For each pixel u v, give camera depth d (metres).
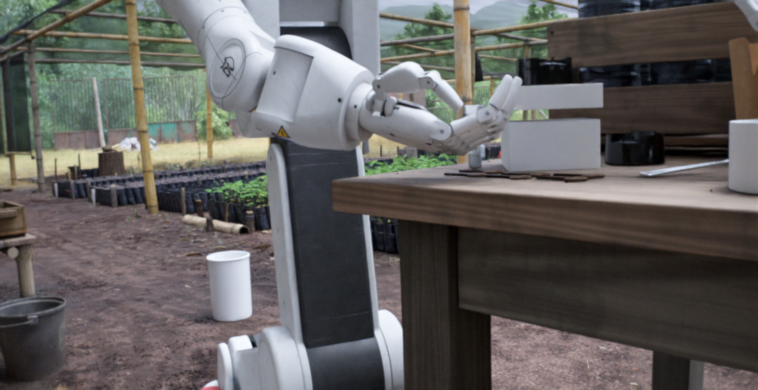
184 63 14.615
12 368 2.419
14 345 2.389
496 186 0.612
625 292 0.549
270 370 0.968
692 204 0.457
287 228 0.969
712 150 0.930
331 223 0.986
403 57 13.645
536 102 0.733
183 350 2.741
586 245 0.571
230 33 0.763
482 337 0.718
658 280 0.527
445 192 0.617
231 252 3.270
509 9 8.662
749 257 0.428
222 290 3.101
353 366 0.965
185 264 4.386
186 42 11.167
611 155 0.761
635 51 0.867
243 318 3.148
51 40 10.184
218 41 0.779
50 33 9.687
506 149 0.770
